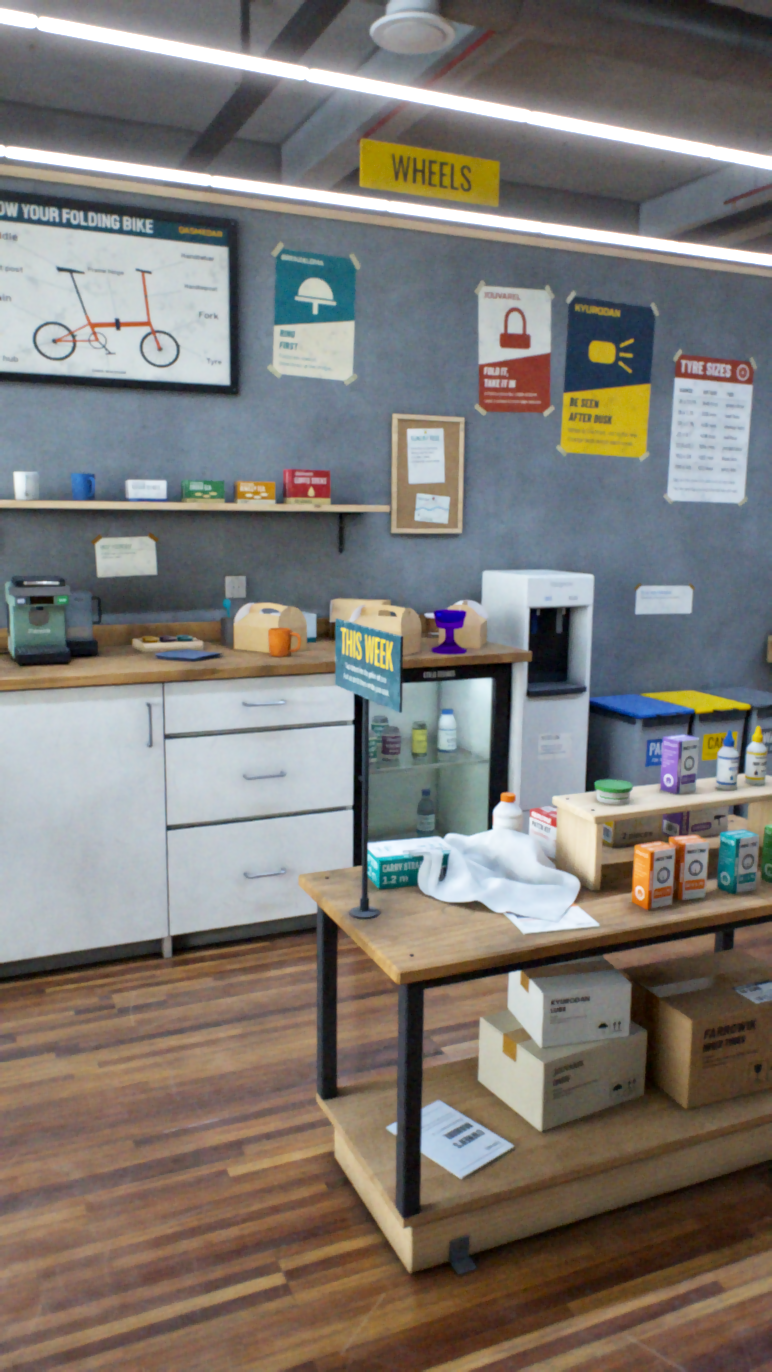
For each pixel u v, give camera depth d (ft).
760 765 7.462
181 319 11.425
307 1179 7.049
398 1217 6.035
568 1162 6.524
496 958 5.850
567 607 13.099
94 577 11.487
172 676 9.963
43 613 10.409
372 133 20.566
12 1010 9.360
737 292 14.447
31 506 10.432
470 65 17.868
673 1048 7.211
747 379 14.739
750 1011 7.199
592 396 13.740
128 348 11.244
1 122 22.528
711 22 13.403
